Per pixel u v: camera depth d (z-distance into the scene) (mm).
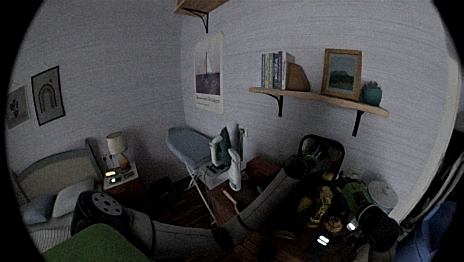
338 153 500
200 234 267
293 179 339
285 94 519
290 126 739
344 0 302
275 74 576
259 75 793
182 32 1333
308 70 575
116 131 1142
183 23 1274
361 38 335
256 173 771
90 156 875
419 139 224
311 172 419
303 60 576
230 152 662
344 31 378
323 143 547
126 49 982
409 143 269
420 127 216
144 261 57
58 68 431
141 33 1031
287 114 733
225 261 852
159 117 1516
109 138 934
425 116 188
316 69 545
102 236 54
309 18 465
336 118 539
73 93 661
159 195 1570
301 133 699
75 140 757
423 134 204
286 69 531
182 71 1529
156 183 1598
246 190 702
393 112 320
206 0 713
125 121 1205
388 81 308
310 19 464
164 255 167
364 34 316
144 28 1029
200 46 1137
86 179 810
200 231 281
